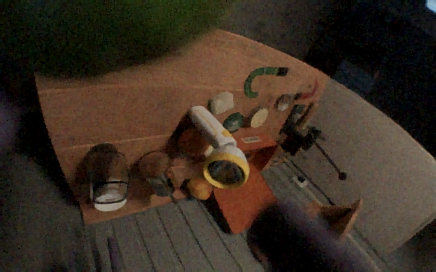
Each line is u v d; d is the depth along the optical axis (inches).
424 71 42.65
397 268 20.25
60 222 16.58
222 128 15.33
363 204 27.52
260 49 16.72
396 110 61.52
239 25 47.58
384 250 22.07
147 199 22.98
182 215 23.98
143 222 21.03
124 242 18.03
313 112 31.28
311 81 26.59
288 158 44.70
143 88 13.31
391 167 22.61
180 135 19.17
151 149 18.21
